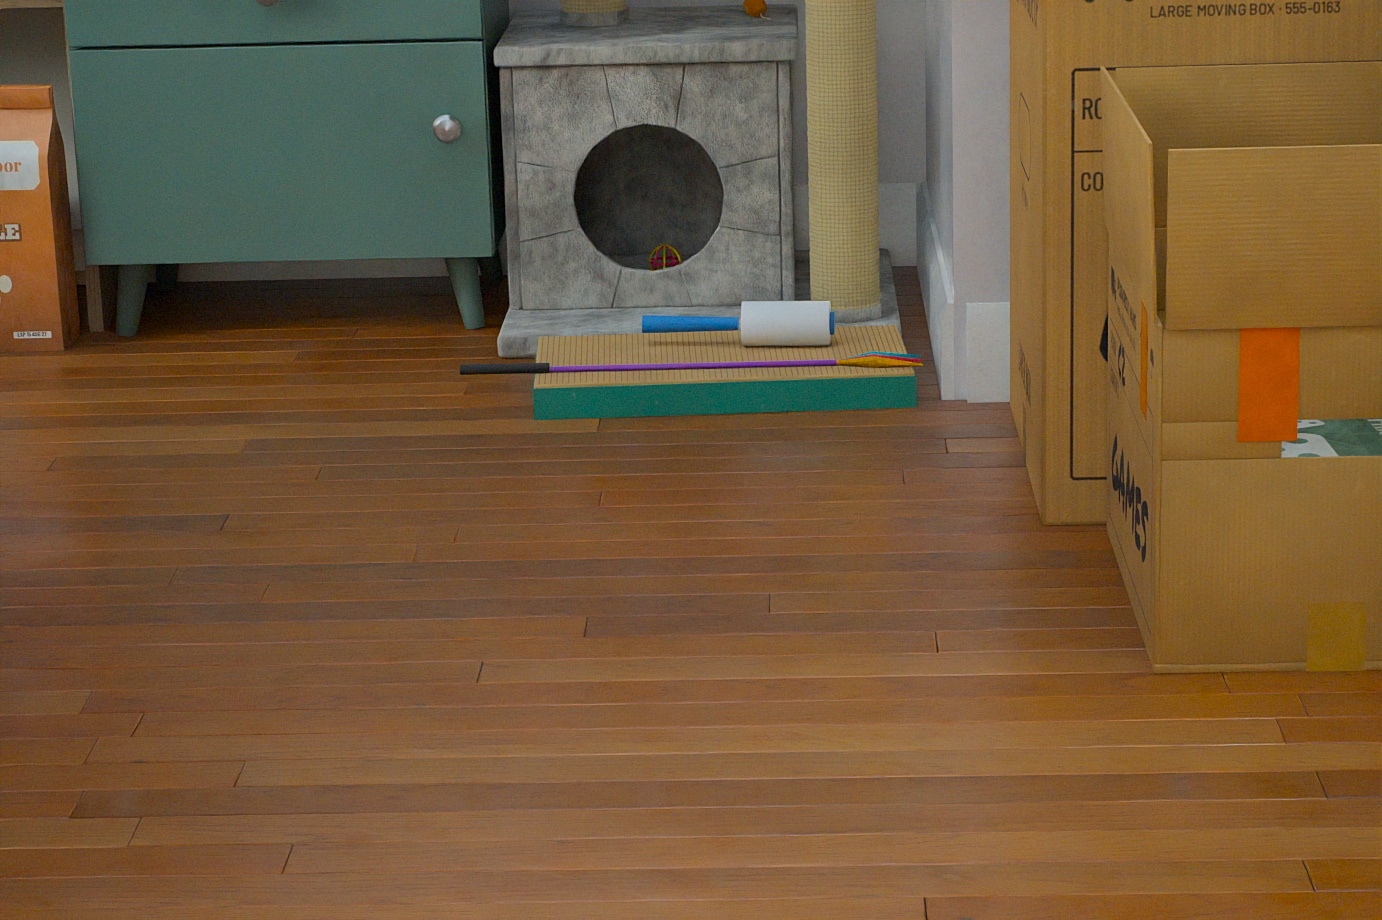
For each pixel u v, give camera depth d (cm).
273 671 275.8
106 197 389.3
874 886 227.3
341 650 280.4
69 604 295.4
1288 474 263.5
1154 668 268.4
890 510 316.7
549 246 390.8
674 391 353.6
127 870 234.2
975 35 346.5
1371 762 247.8
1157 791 243.2
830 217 378.8
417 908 225.9
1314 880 226.2
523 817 241.7
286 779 250.8
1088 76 298.3
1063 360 305.7
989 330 353.8
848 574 297.2
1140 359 273.9
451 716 263.4
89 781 251.8
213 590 298.2
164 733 261.6
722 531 311.5
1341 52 297.0
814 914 223.0
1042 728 256.9
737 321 366.8
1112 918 220.8
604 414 354.1
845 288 380.7
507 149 387.7
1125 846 233.0
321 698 268.6
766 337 365.3
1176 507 264.5
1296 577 265.9
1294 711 258.9
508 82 385.6
